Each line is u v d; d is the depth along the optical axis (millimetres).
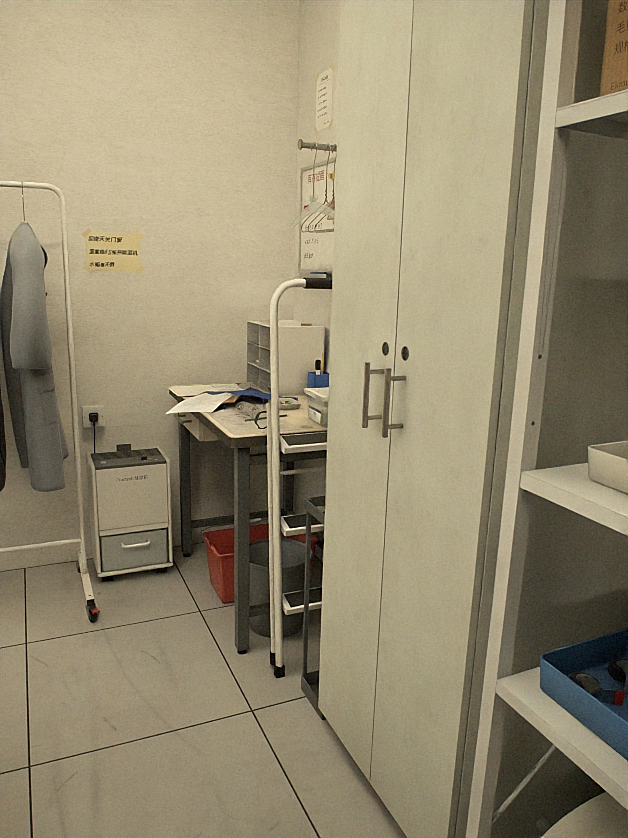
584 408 1099
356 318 1403
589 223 1013
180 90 2493
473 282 1030
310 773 1610
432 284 1134
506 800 1156
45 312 1933
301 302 2806
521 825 1298
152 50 2419
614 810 1093
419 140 1137
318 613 2380
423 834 1291
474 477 1064
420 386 1192
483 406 1030
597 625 1249
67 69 2316
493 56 945
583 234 1013
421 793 1288
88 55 2334
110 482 2446
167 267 2627
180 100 2501
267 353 2525
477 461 1054
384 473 1339
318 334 2531
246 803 1510
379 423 1343
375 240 1304
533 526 1112
